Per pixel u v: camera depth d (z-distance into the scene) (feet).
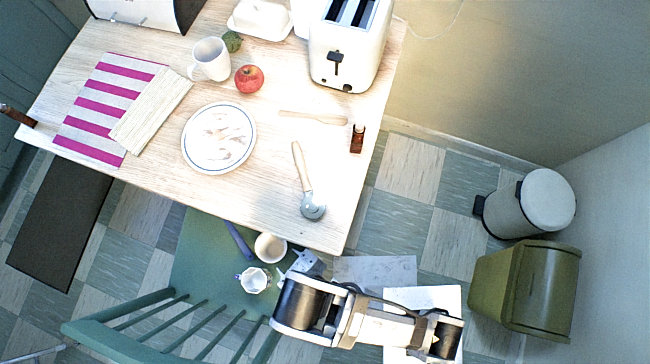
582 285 3.240
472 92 3.610
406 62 3.528
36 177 4.916
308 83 2.601
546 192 3.515
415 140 5.074
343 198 2.328
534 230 3.668
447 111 4.177
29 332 4.175
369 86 2.524
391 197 4.813
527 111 3.543
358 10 2.153
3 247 4.554
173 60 2.692
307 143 2.449
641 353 2.285
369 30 2.007
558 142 3.873
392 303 1.412
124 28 2.823
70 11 4.436
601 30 2.217
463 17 2.648
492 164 4.960
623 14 2.023
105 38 2.793
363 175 2.377
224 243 3.153
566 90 2.980
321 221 2.282
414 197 4.811
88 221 4.662
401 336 1.437
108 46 2.762
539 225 3.490
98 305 4.322
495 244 4.593
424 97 4.062
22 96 4.310
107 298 4.356
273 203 2.319
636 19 2.013
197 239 3.162
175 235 4.646
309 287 1.337
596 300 2.968
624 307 2.605
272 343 2.278
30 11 4.028
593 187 3.531
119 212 4.743
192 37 2.764
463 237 4.631
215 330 4.258
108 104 2.562
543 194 3.510
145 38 2.777
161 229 4.670
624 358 2.422
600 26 2.189
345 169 2.390
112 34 2.805
